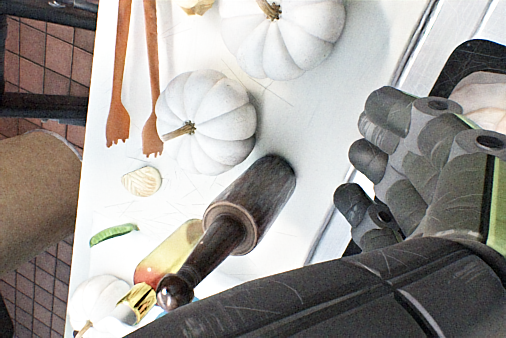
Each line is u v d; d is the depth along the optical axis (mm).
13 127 1894
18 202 1463
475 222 62
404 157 121
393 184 137
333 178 382
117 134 447
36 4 840
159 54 408
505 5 274
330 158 376
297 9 281
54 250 2111
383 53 327
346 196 155
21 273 2314
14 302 2459
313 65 309
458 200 68
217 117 338
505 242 59
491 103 333
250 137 363
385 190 142
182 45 394
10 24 1674
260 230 297
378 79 335
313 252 444
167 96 349
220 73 357
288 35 291
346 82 346
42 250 1660
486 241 60
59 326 2356
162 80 417
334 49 340
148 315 562
